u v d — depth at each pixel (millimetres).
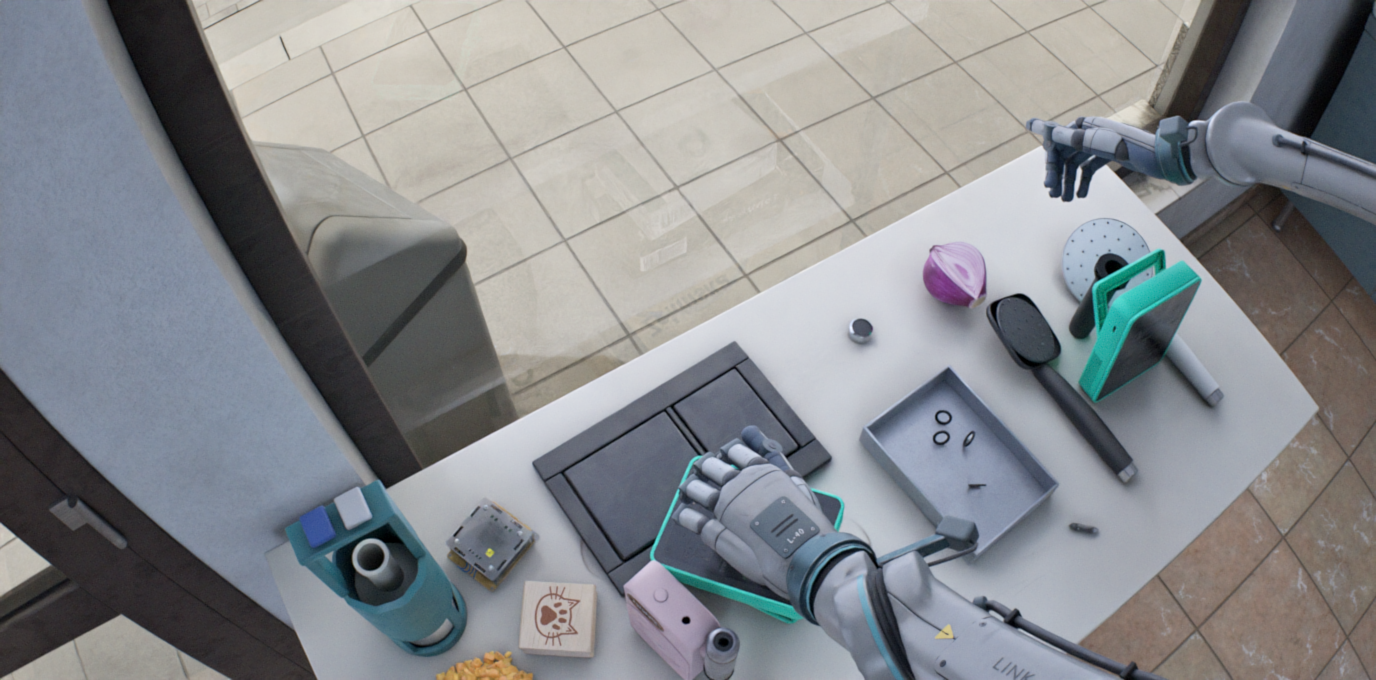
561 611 832
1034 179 1150
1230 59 1701
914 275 1069
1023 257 1085
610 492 912
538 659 836
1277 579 1753
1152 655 1685
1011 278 1069
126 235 550
